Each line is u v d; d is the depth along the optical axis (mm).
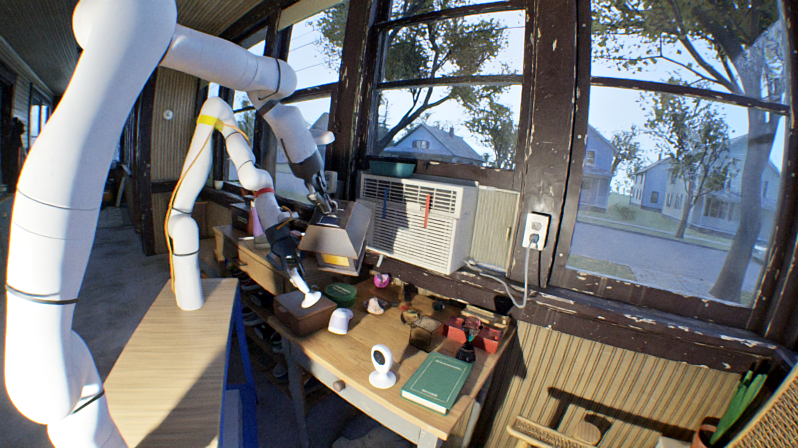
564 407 909
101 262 2173
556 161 880
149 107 2375
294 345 864
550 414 939
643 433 726
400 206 1105
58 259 152
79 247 174
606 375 819
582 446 550
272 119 509
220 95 2328
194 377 526
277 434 1059
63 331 156
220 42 315
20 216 121
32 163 125
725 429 443
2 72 1159
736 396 441
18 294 119
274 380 1339
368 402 691
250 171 782
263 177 820
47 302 141
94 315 1393
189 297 786
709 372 606
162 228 2768
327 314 884
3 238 1056
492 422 1085
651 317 709
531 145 920
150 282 2108
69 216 158
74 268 170
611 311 766
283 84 459
